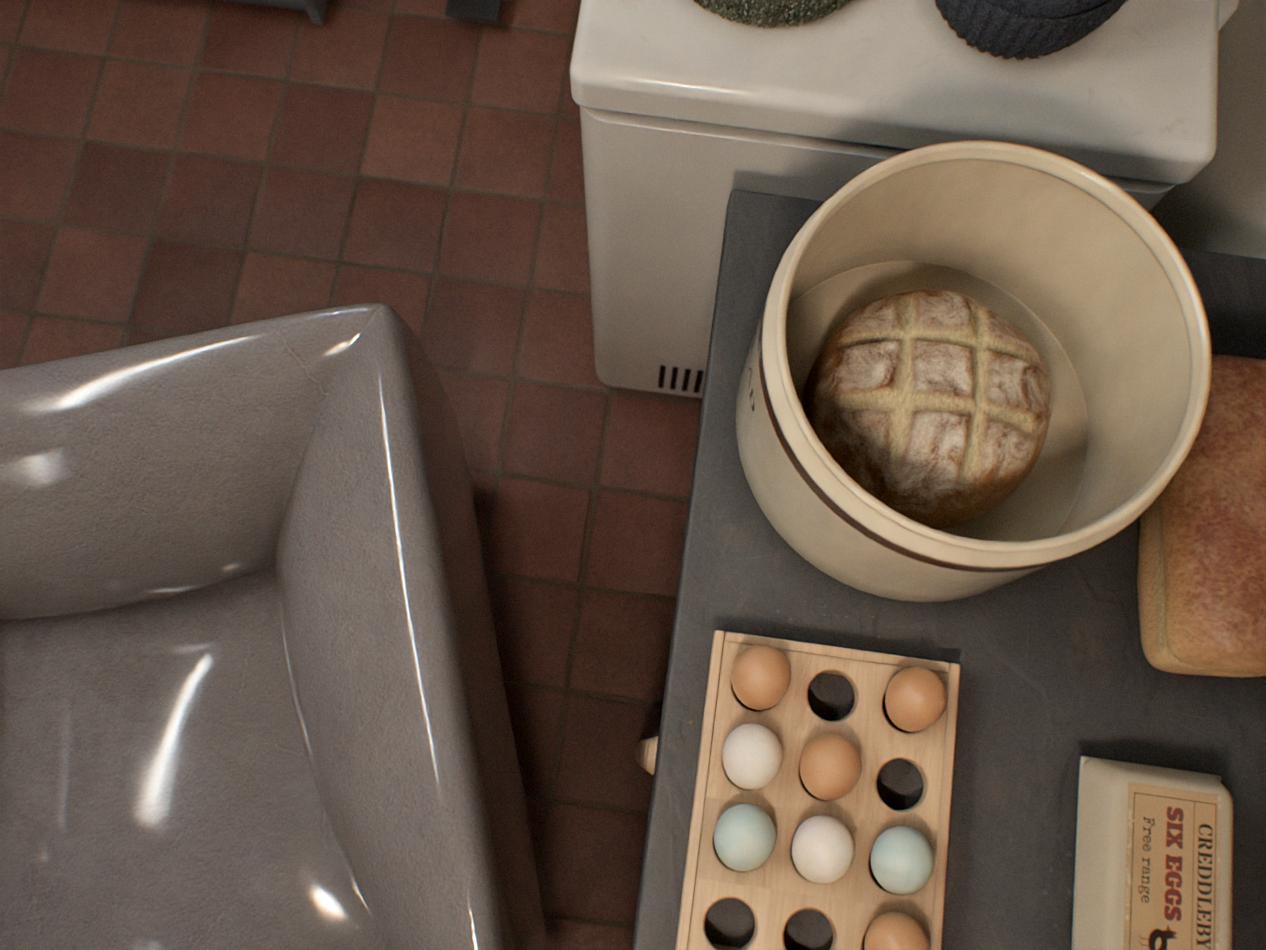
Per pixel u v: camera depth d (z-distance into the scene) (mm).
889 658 824
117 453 995
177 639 1165
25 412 981
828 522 748
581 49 925
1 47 1878
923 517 820
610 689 1637
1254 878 823
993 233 855
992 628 864
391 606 941
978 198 814
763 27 926
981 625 864
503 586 1672
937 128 921
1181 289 722
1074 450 888
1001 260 884
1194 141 909
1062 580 873
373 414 980
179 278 1783
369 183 1825
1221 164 1142
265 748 1139
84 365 987
